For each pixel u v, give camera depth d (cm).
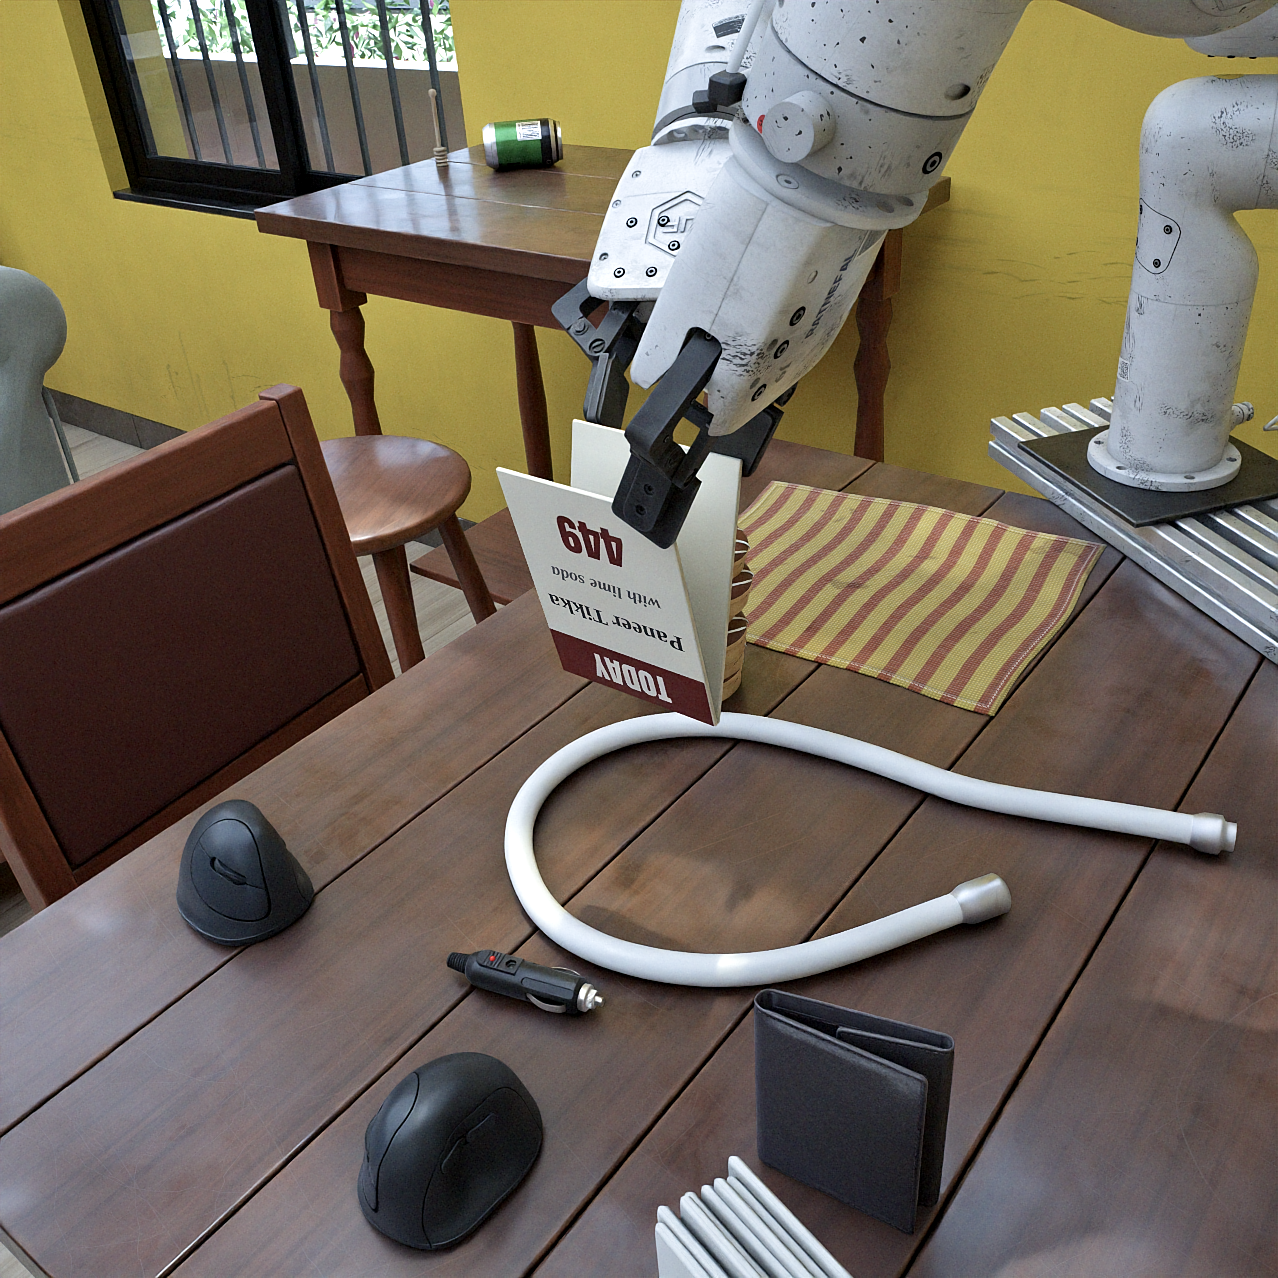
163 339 309.3
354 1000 69.5
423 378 255.7
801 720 88.9
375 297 253.1
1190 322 98.8
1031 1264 54.3
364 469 161.7
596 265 66.6
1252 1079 61.5
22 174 313.7
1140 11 38.8
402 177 188.1
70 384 349.9
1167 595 99.9
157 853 81.2
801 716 89.3
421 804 83.7
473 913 74.7
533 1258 56.0
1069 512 112.2
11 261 337.8
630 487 53.2
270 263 268.9
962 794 79.2
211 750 116.4
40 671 101.6
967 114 41.1
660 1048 65.4
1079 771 82.2
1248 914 70.6
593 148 197.3
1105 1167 58.0
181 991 71.0
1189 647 93.5
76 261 317.3
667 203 66.4
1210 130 91.7
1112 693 89.2
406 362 256.6
